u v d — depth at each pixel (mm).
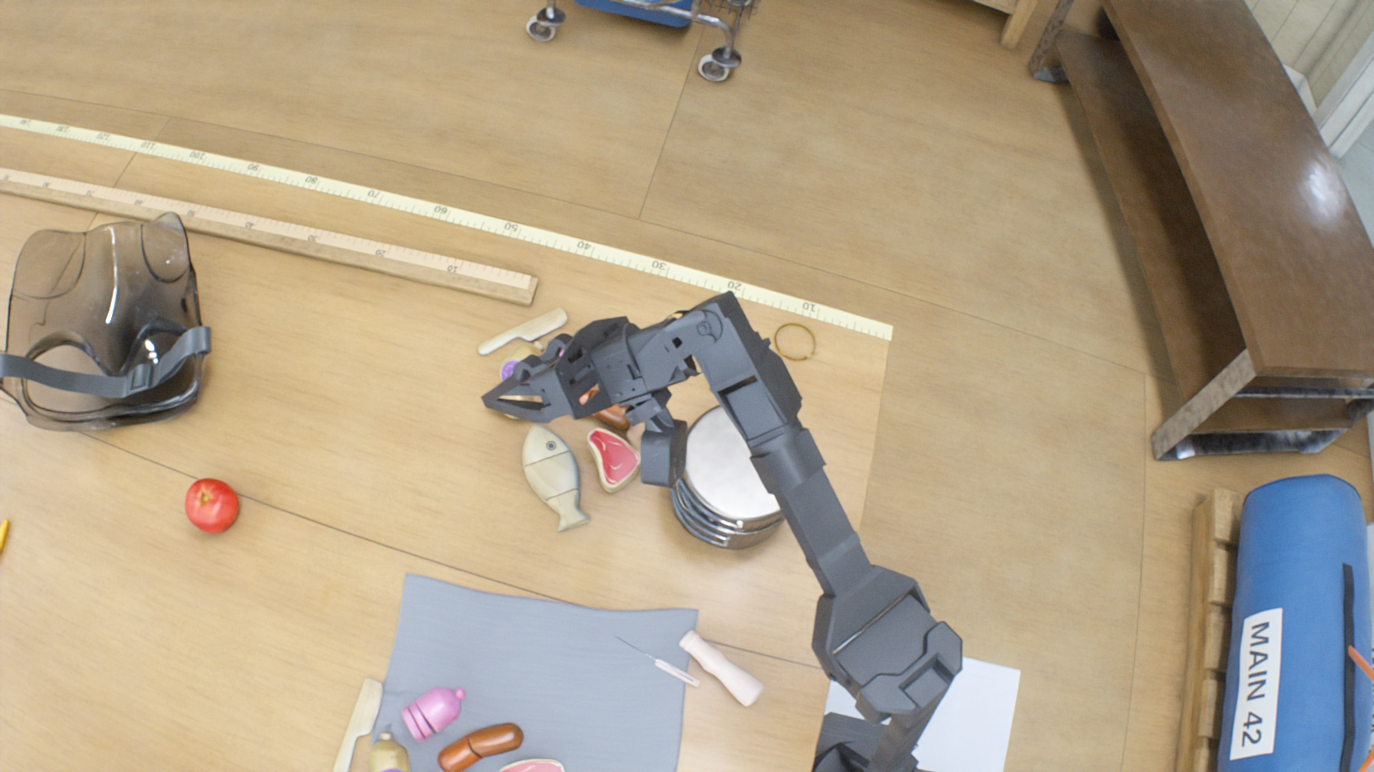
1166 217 1983
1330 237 1662
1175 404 1937
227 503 970
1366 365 1509
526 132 2103
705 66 2199
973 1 2514
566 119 2131
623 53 2249
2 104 2066
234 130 2053
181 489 1020
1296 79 2556
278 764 894
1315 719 1224
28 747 851
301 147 2040
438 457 1072
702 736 955
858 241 2044
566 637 991
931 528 1752
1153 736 1581
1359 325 1556
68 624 927
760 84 2240
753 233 2026
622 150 2101
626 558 1038
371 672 953
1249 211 1651
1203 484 1849
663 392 764
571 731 945
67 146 1240
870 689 711
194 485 969
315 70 2156
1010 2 2321
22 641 907
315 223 1203
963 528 1758
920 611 755
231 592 973
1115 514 1797
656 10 2072
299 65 2161
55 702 882
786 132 2173
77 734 870
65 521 983
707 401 1134
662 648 995
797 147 2154
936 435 1844
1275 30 2439
